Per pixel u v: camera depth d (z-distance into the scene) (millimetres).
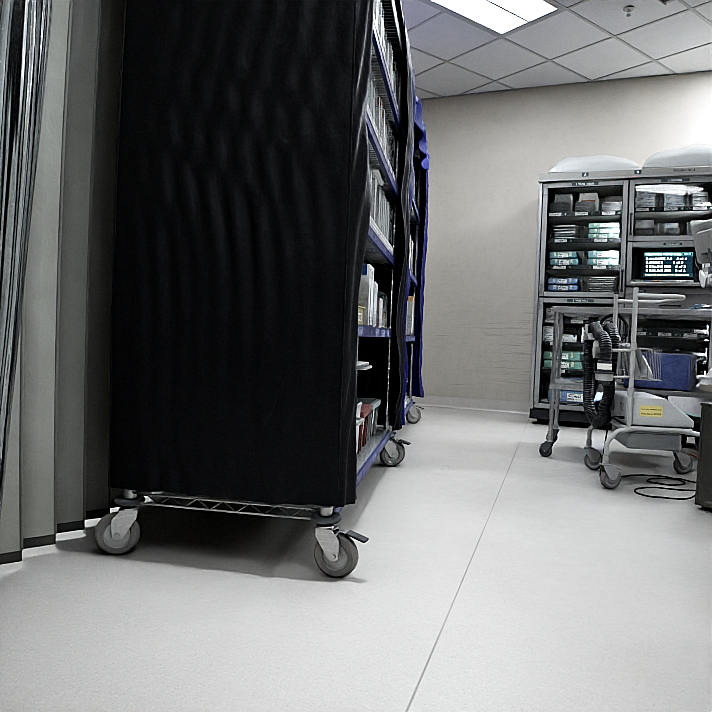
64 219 1833
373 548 1936
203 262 1666
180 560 1762
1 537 1591
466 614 1484
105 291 2019
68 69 1720
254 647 1287
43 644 1244
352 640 1336
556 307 3530
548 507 2489
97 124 1968
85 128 1854
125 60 1699
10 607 1400
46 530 1755
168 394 1705
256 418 1664
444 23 4575
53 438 1758
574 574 1764
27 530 1722
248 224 1658
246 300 1654
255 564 1760
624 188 4714
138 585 1572
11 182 1563
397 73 2934
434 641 1344
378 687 1154
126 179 1708
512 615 1485
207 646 1280
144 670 1173
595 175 4785
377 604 1526
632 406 2832
